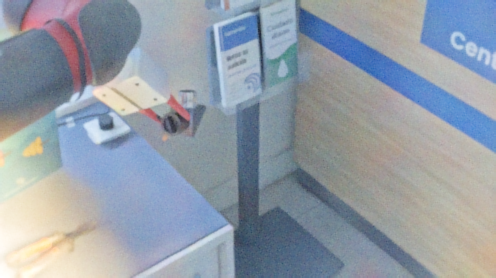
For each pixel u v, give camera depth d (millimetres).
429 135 1592
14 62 587
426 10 1431
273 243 1994
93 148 1447
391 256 1972
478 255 1616
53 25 635
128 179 1368
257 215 1946
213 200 2076
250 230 1965
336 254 1985
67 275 1165
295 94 2080
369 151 1815
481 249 1598
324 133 1960
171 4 1581
